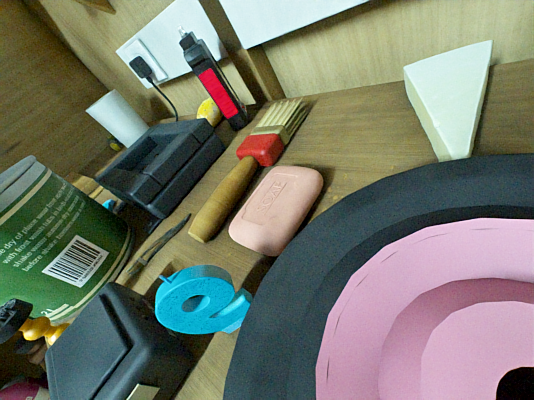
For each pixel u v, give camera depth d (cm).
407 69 24.6
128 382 14.7
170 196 33.4
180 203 34.9
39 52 74.5
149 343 15.8
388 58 32.2
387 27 29.6
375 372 9.6
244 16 34.0
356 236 14.1
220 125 47.4
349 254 13.6
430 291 10.4
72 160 83.8
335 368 9.6
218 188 27.0
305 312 12.8
